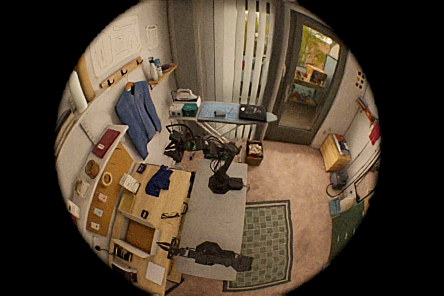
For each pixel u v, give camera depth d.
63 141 0.285
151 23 0.855
